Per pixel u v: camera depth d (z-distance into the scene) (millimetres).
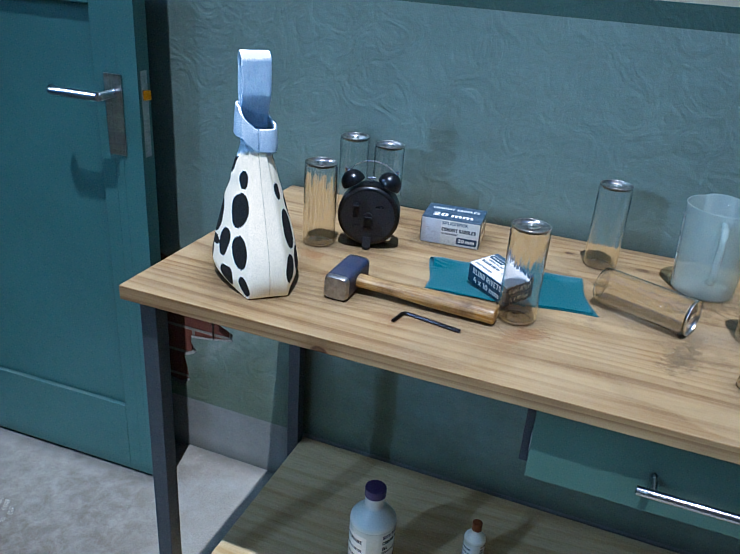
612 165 1325
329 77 1466
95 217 1644
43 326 1840
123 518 1764
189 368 1922
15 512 1759
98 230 1655
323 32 1435
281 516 1586
